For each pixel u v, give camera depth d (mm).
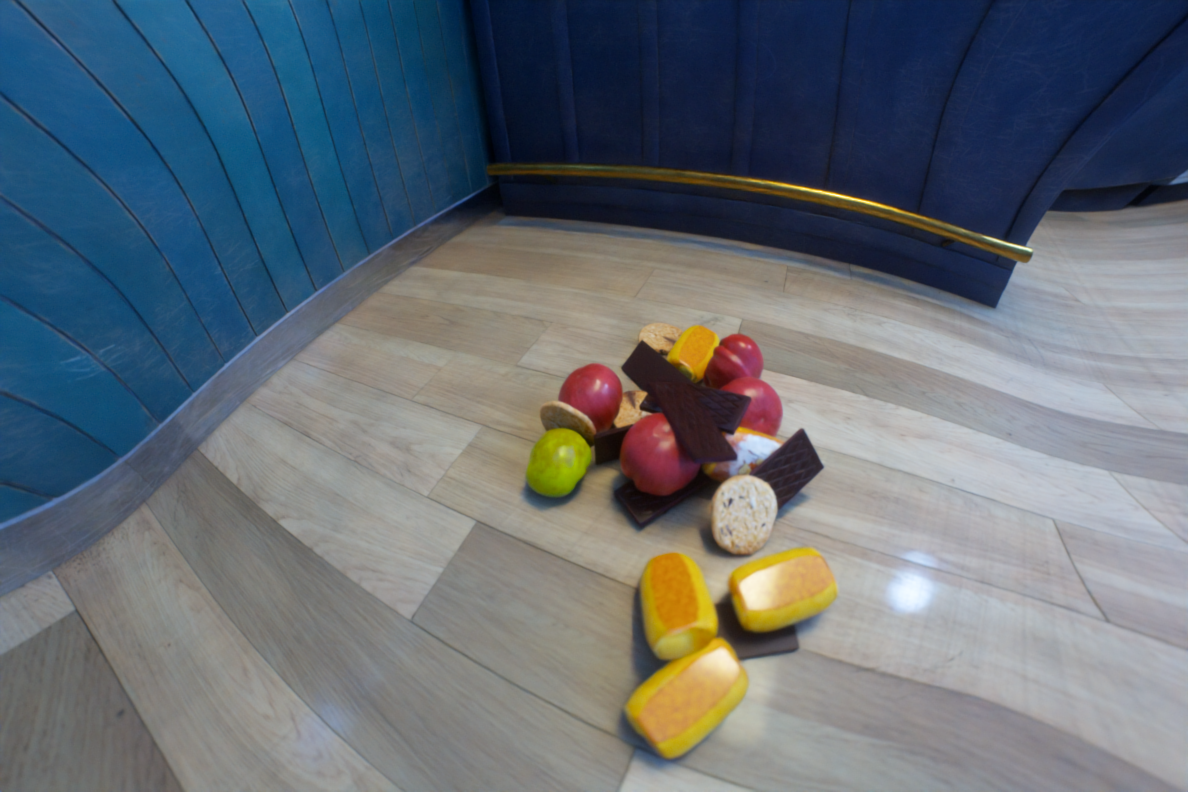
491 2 978
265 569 552
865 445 635
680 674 393
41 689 431
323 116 803
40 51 460
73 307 503
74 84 475
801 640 447
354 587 532
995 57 630
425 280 1168
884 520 540
